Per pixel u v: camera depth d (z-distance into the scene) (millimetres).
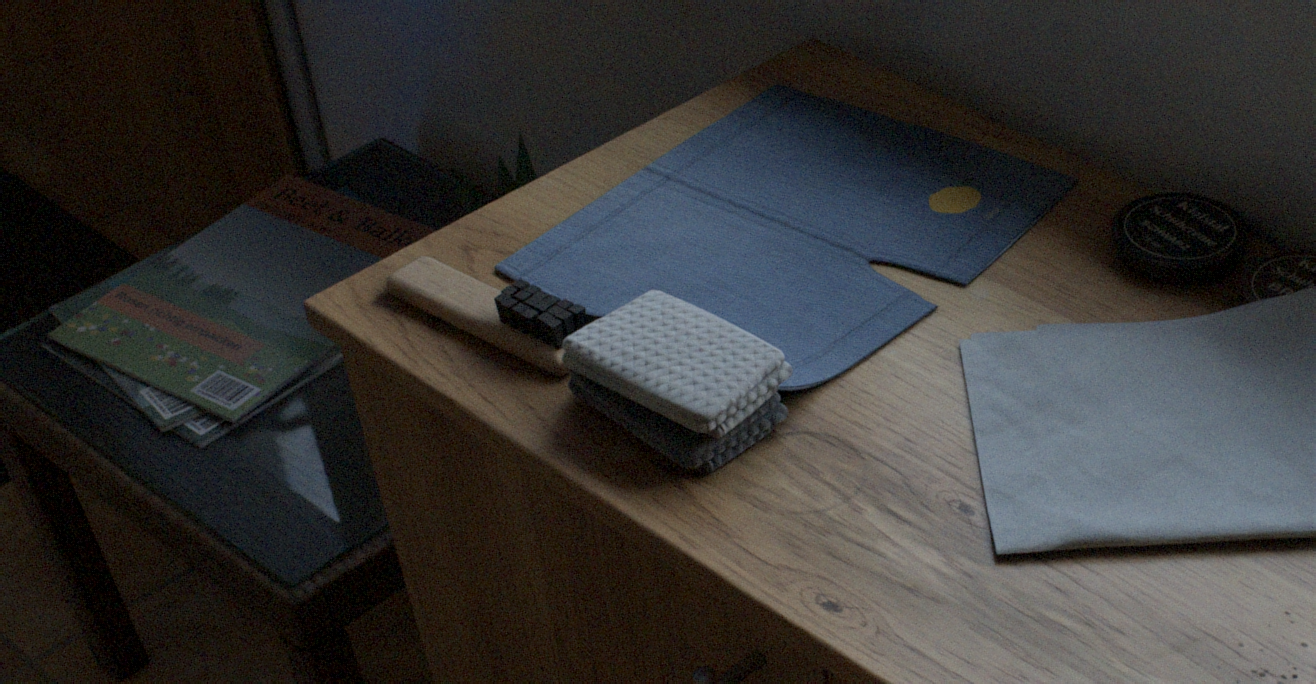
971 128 1347
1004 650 995
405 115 1967
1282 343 1150
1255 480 1080
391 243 1768
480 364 1163
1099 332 1175
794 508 1072
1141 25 1248
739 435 1094
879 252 1237
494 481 1202
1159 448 1099
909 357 1167
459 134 1914
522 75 1777
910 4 1381
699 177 1299
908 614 1014
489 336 1167
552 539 1192
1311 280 1188
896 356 1168
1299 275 1192
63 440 1608
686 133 1344
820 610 1016
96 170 2570
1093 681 979
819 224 1259
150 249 2514
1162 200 1250
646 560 1120
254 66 2073
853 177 1299
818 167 1308
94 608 1893
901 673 984
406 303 1207
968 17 1349
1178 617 1011
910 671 985
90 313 1694
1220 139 1257
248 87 2111
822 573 1036
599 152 1328
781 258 1233
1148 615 1012
